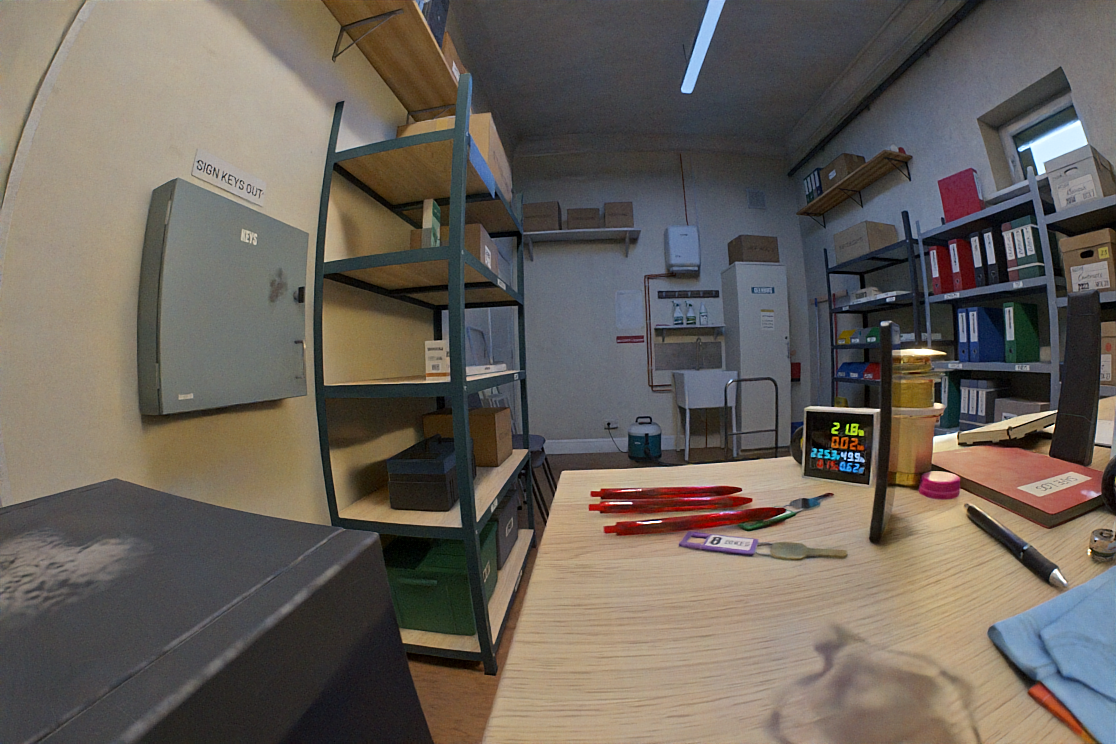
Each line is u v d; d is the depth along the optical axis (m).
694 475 0.424
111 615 0.093
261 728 0.110
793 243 4.358
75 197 0.283
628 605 0.193
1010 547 0.151
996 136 1.551
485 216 1.862
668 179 4.371
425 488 1.203
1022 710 0.054
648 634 0.166
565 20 2.426
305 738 0.137
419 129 1.466
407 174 1.322
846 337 3.012
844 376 3.060
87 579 0.106
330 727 0.161
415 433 1.835
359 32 1.044
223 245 0.617
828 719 0.095
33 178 0.178
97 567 0.123
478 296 1.941
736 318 3.968
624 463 3.919
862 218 3.114
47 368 0.263
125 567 0.139
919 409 0.290
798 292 4.368
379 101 1.371
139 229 0.452
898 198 2.565
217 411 0.695
